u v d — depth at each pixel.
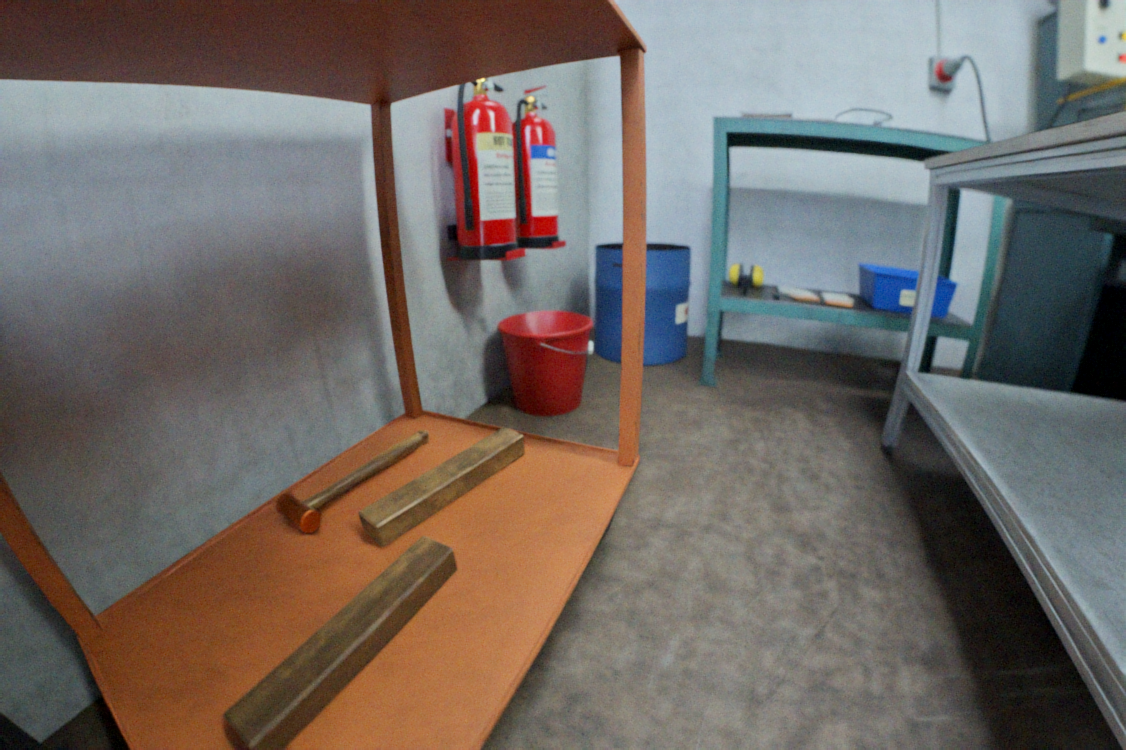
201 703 0.274
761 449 1.003
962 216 1.240
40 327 0.308
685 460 0.982
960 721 0.323
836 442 1.002
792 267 1.622
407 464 0.711
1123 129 0.209
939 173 0.668
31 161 0.266
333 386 0.778
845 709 0.390
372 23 0.347
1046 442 0.505
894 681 0.405
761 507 0.800
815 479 0.867
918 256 1.375
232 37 0.297
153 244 0.431
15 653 0.255
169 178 0.431
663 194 1.741
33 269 0.292
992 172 0.472
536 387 1.179
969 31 0.970
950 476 0.799
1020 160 0.395
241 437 0.599
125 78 0.292
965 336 0.981
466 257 0.987
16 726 0.216
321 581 0.454
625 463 0.694
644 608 0.598
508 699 0.326
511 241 1.004
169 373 0.478
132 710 0.244
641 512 0.818
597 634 0.558
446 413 1.133
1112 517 0.317
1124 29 0.461
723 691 0.451
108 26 0.199
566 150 1.607
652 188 1.751
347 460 0.718
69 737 0.276
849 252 1.500
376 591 0.404
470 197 0.919
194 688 0.287
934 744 0.310
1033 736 0.269
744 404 1.242
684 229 1.758
